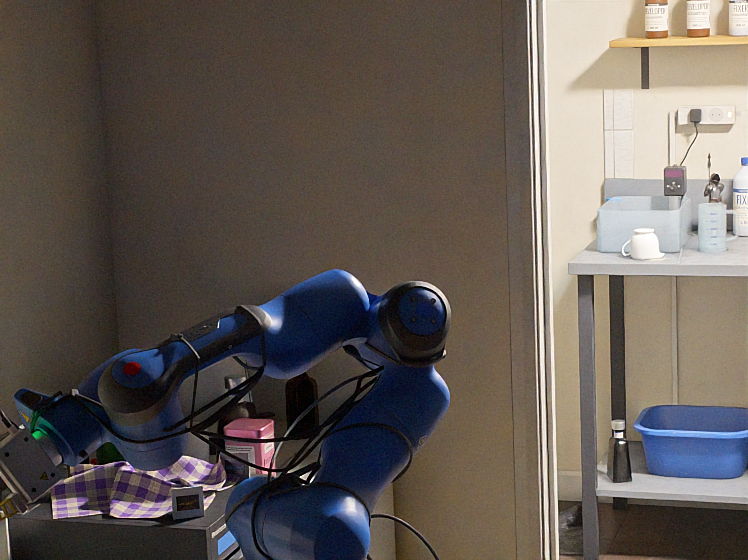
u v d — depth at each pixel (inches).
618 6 217.55
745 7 208.50
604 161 221.54
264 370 97.14
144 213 146.06
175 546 109.32
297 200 141.83
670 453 208.24
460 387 140.60
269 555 95.33
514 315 138.19
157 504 113.53
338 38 138.36
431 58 136.43
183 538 109.05
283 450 135.52
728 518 220.80
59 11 138.12
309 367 98.39
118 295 148.14
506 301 138.17
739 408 215.81
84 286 142.81
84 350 142.98
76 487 116.03
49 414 94.53
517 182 136.18
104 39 144.29
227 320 95.10
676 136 218.32
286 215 142.35
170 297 146.74
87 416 94.67
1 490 130.62
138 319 147.99
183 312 146.64
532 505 140.65
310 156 140.83
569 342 227.13
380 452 96.36
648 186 219.59
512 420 139.80
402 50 137.00
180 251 145.71
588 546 206.82
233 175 143.09
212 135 143.00
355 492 94.33
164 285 146.70
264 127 141.54
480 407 140.40
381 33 137.25
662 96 217.94
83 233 142.51
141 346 148.36
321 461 132.92
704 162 217.88
